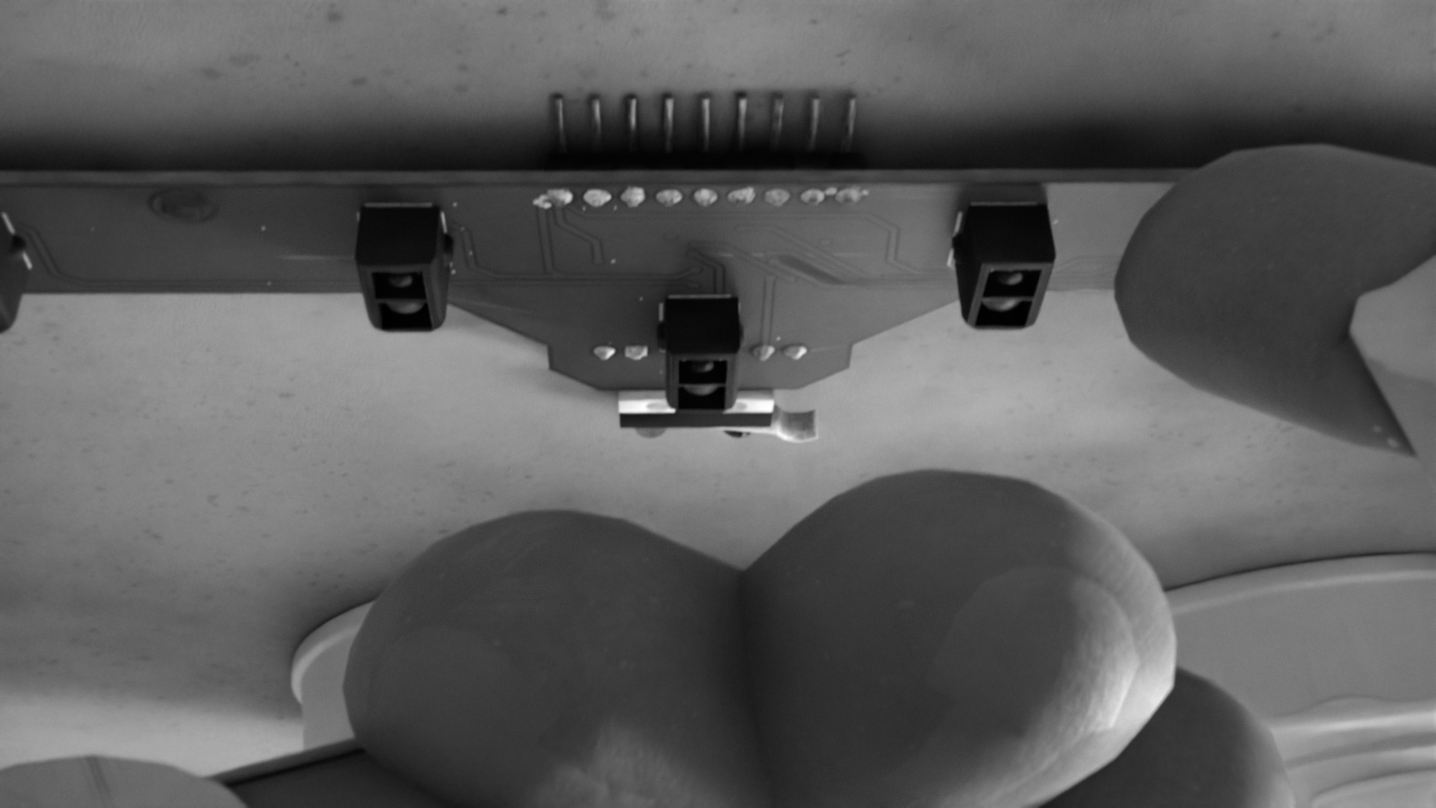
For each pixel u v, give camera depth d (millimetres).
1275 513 225
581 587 100
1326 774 242
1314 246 120
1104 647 97
